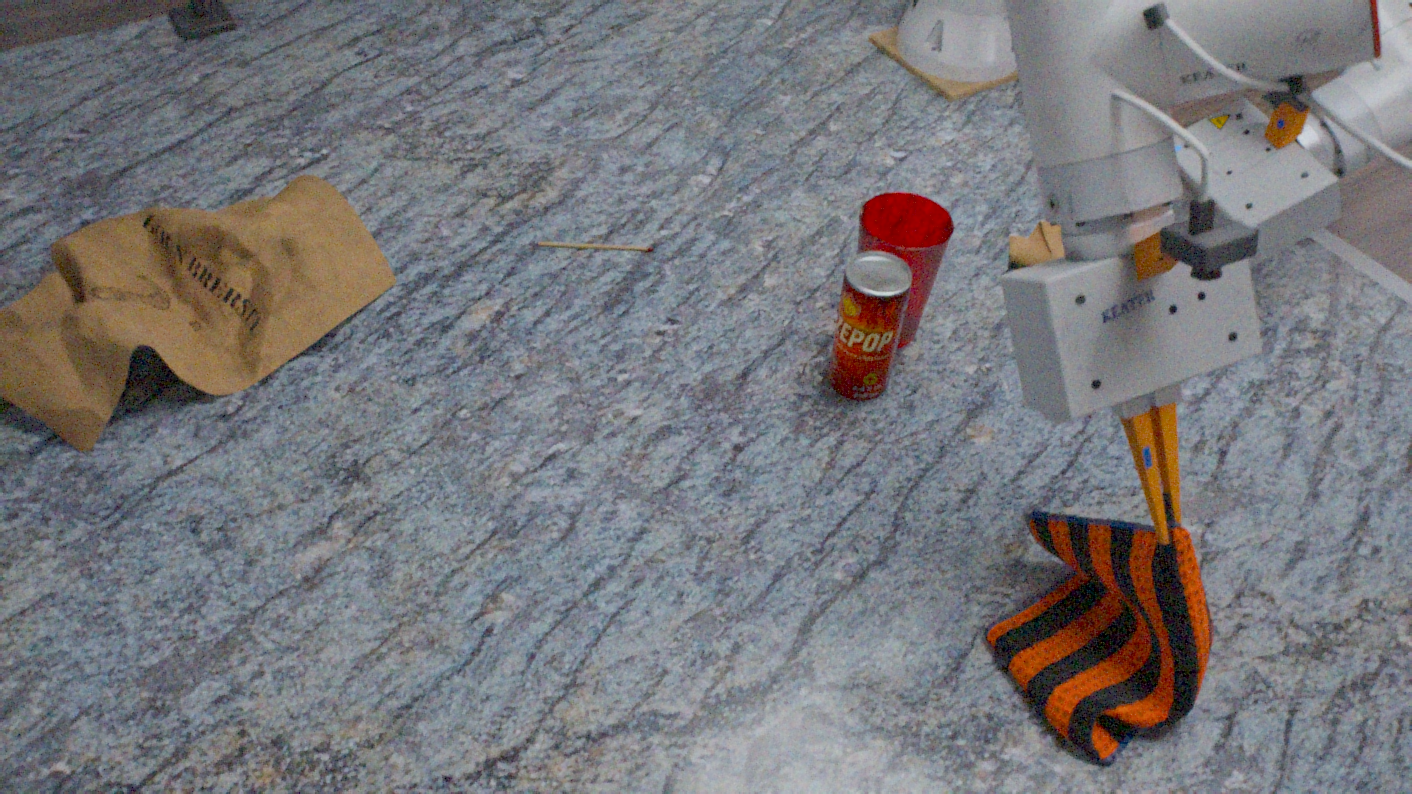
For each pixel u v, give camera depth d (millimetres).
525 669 810
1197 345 714
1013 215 1201
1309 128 1031
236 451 932
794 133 1285
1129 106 661
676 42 1408
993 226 1186
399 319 1048
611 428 969
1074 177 680
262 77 1310
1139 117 663
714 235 1154
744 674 815
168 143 1215
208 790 739
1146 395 729
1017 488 946
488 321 1052
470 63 1352
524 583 859
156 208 1060
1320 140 1028
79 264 1003
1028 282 693
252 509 893
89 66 1308
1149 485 743
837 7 1488
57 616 820
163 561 857
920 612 858
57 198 1143
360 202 1162
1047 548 870
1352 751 797
